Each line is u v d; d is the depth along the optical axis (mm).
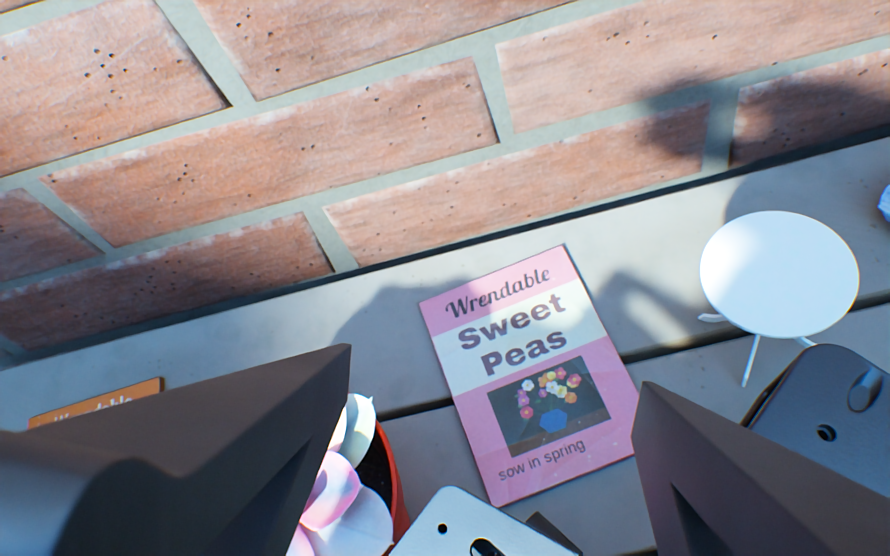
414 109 360
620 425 358
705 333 375
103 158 359
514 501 353
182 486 66
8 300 439
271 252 439
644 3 330
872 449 167
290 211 414
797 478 84
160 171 369
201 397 88
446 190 415
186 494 67
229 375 97
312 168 384
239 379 96
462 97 359
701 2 333
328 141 370
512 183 419
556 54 346
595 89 369
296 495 103
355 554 269
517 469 359
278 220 417
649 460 113
